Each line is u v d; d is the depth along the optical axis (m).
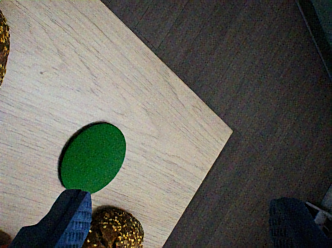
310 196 3.249
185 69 1.719
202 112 0.623
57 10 0.405
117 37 0.466
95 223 0.533
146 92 0.528
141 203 0.604
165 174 0.617
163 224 0.661
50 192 0.481
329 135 3.055
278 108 2.380
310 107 2.662
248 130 2.242
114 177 0.537
